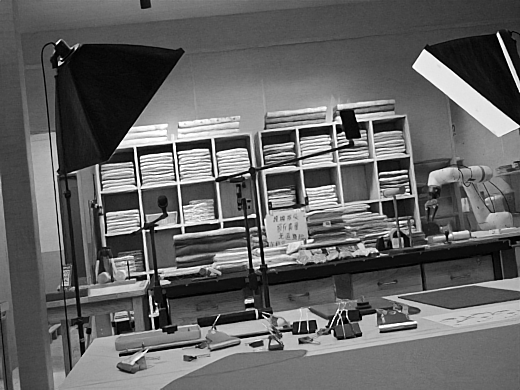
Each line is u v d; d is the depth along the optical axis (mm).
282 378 1131
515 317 1446
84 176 6844
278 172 6751
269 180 7034
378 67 7244
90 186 6846
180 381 1210
